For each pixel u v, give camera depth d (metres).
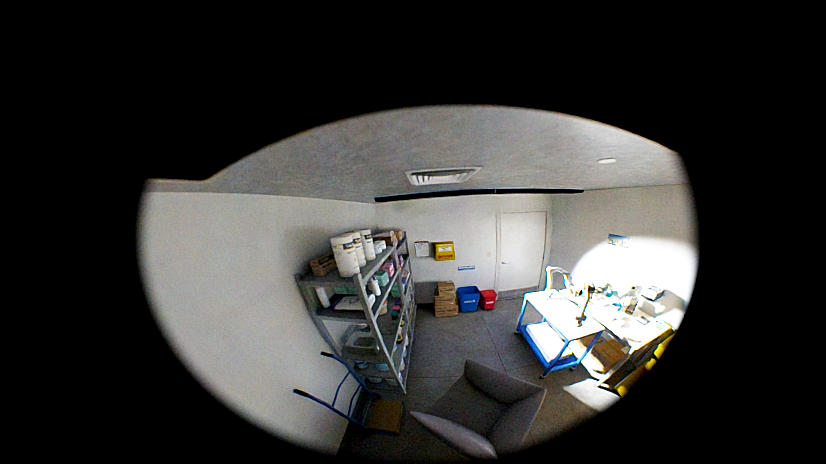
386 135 0.329
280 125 0.147
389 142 0.372
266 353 0.495
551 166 0.611
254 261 0.602
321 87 0.101
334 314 0.922
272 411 0.315
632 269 0.998
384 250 1.521
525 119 0.246
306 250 1.010
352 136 0.309
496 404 0.688
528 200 2.404
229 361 0.308
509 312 2.431
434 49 0.070
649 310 0.702
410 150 0.447
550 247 2.558
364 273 0.938
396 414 0.817
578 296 1.419
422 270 2.812
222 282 0.419
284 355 0.589
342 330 1.225
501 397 0.694
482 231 2.585
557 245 2.374
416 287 2.901
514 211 2.454
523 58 0.067
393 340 1.221
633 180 0.644
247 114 0.100
